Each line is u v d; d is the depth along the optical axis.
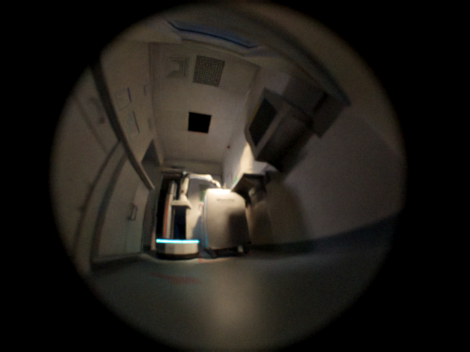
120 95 0.774
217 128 2.619
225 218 1.451
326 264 0.326
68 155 0.177
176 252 1.046
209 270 0.679
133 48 0.578
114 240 0.450
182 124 2.356
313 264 0.391
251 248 1.443
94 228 0.310
